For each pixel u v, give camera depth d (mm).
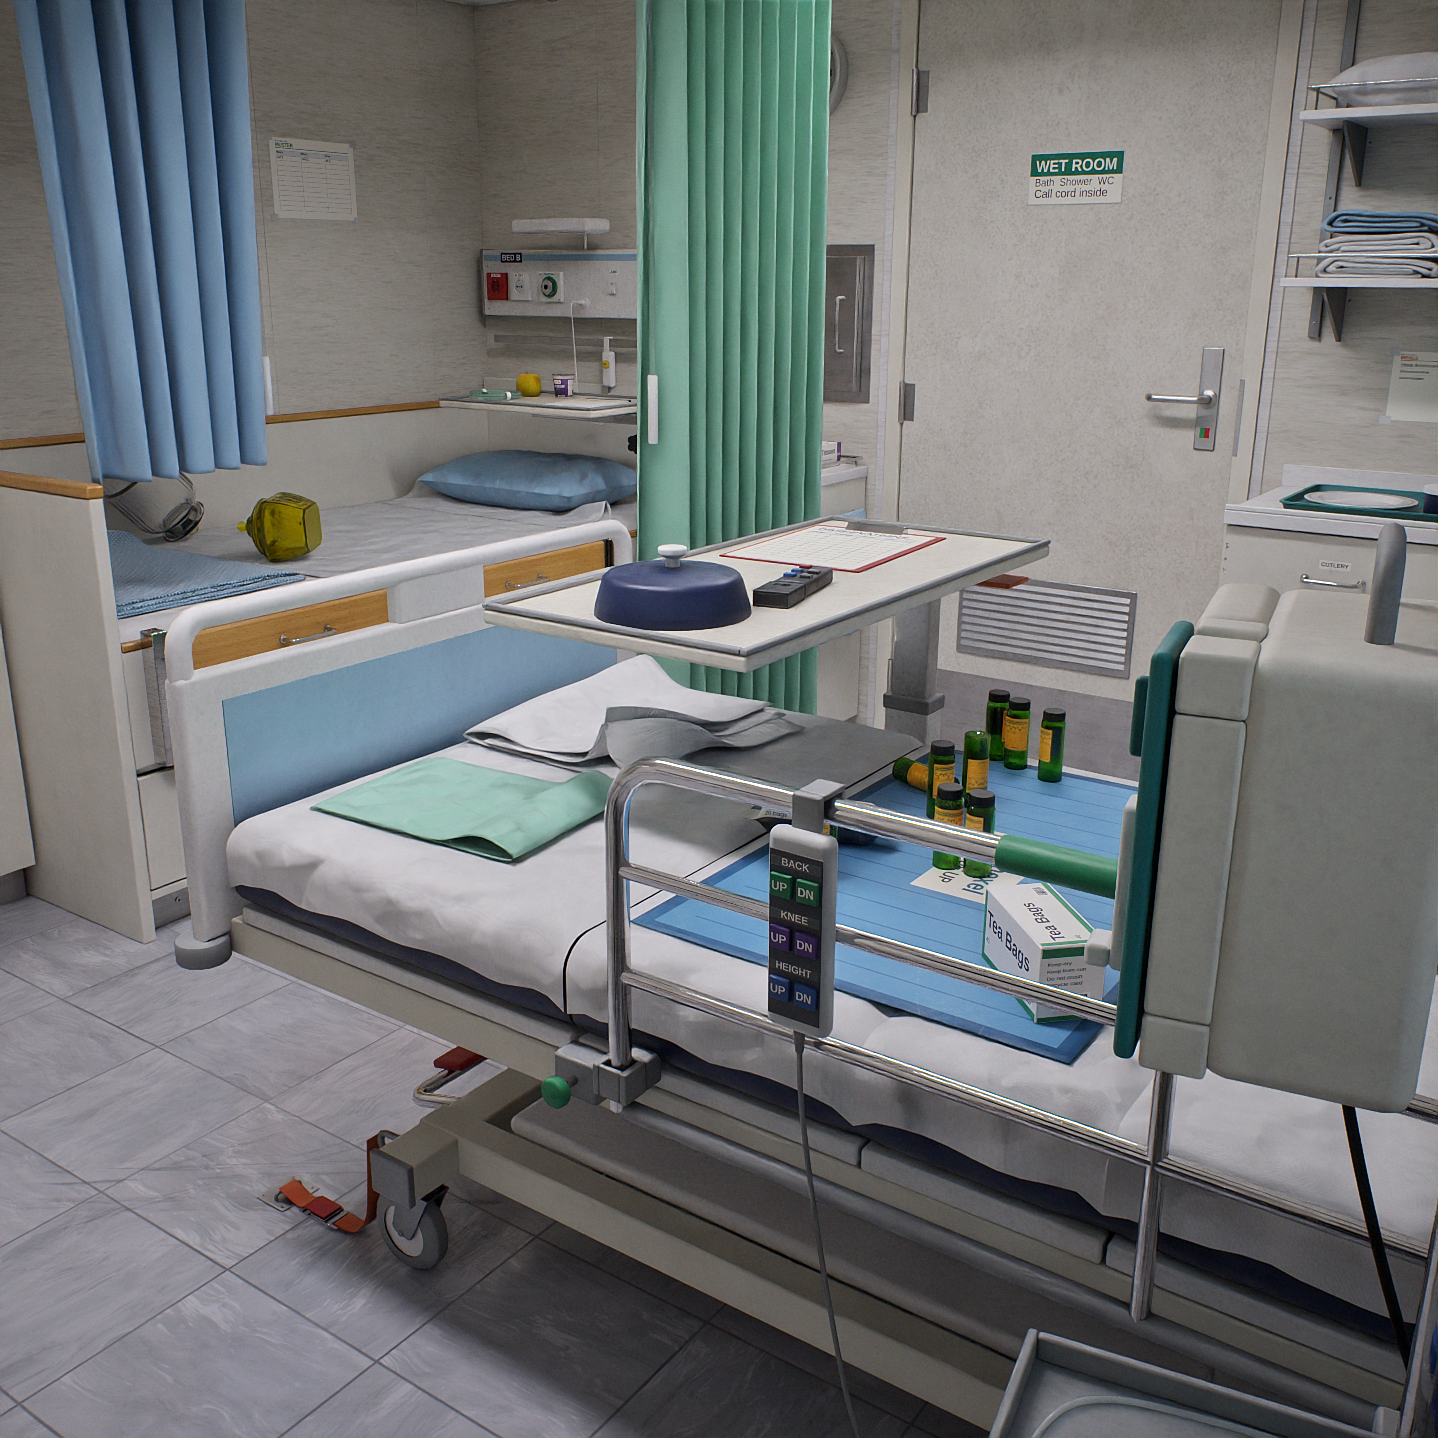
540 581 3654
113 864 2939
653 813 1862
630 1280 1972
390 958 1742
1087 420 3612
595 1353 1838
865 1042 1341
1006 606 3856
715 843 1774
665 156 2435
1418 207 3081
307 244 4069
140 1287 1953
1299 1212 1071
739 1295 1692
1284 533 2969
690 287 2525
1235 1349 1140
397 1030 2619
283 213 3984
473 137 4511
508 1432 1712
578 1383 1789
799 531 2301
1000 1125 1253
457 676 2173
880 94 3722
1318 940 610
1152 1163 1132
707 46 2440
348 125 4114
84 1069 2485
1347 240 2993
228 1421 1726
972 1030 1325
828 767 2042
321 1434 1708
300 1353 1836
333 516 4088
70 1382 1786
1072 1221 1264
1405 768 577
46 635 2877
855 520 2408
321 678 1956
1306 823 599
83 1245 2037
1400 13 3015
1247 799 608
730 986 1424
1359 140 3055
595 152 4283
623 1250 1794
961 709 4015
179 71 2737
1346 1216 1059
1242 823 612
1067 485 3682
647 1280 1972
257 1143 2277
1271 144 3206
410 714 2106
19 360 3449
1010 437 3741
